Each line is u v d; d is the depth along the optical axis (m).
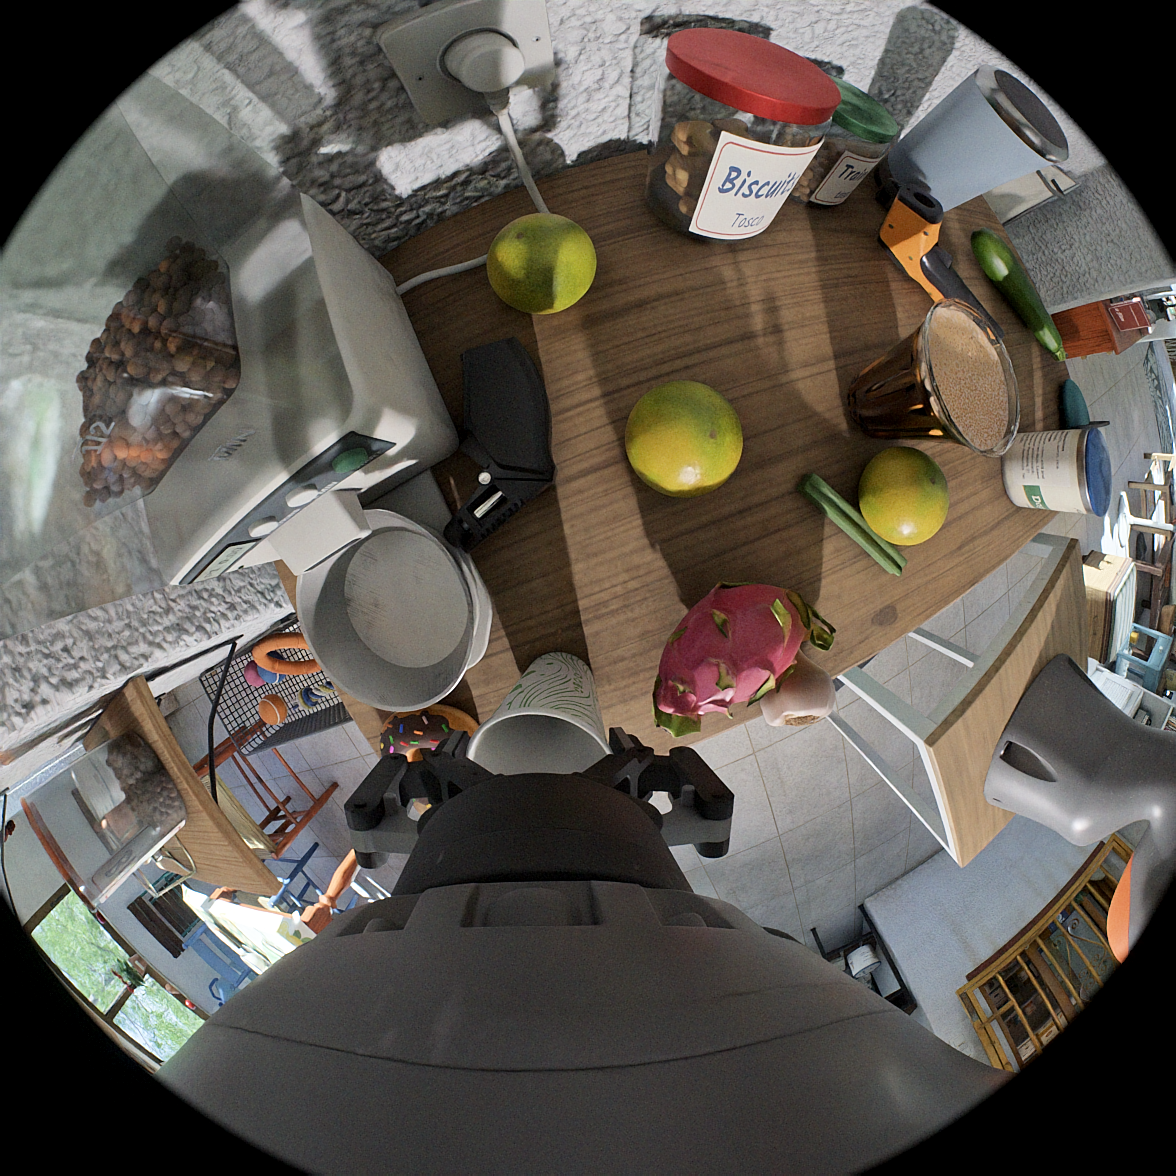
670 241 0.236
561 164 0.224
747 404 0.257
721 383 0.255
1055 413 0.226
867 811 1.247
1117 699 0.785
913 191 0.144
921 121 0.084
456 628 0.280
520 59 0.081
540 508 0.276
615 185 0.226
